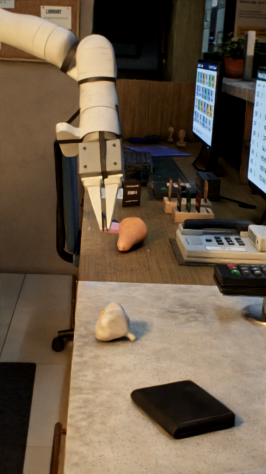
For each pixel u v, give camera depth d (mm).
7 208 3991
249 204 2345
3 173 3947
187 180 2739
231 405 1003
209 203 2177
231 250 1662
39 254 4059
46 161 3944
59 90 3863
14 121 3887
